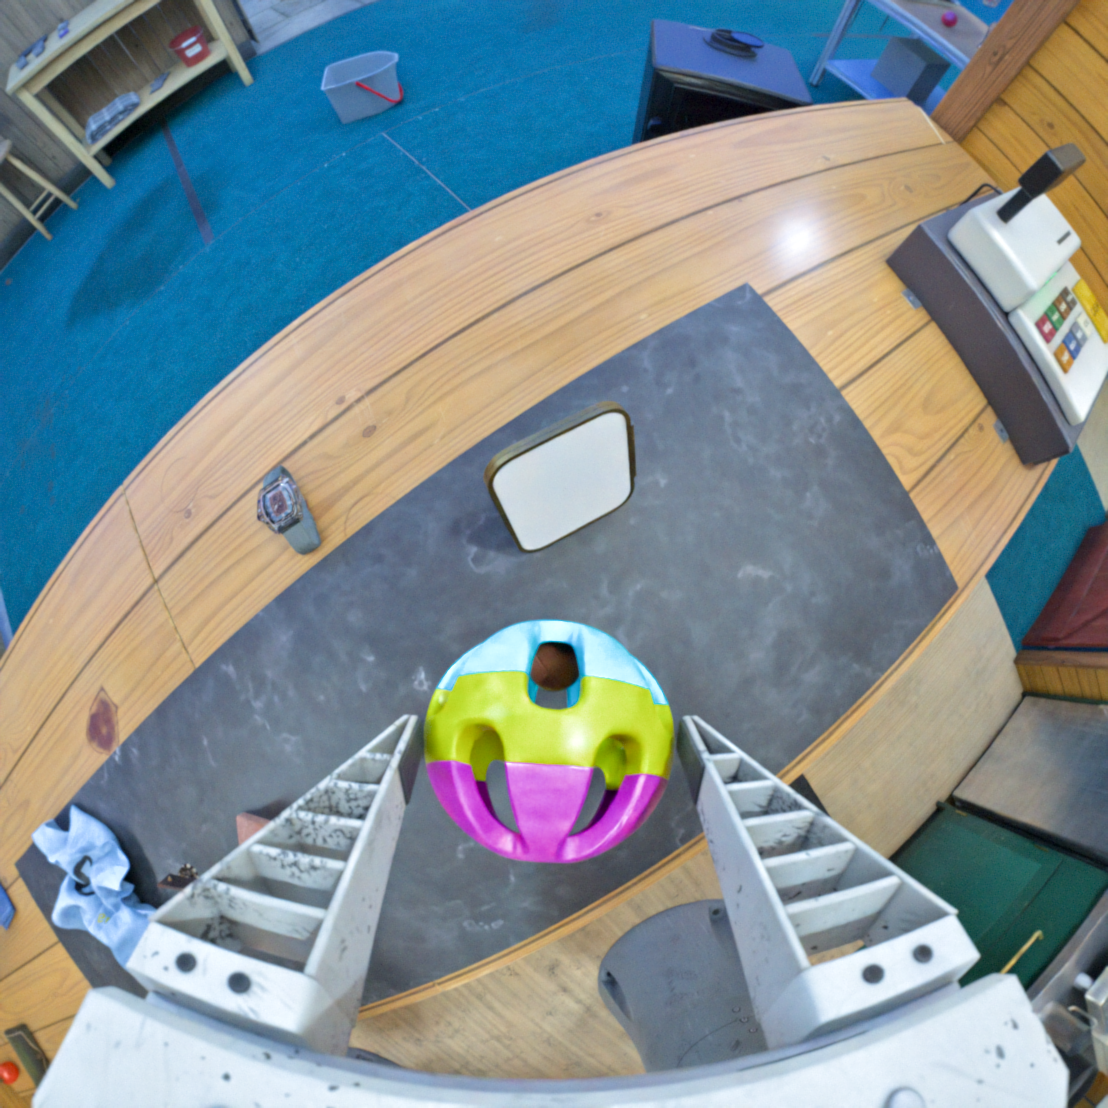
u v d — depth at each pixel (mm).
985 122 486
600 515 471
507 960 437
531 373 490
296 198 1544
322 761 453
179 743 449
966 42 906
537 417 484
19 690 445
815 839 102
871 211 527
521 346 492
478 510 476
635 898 516
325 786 112
